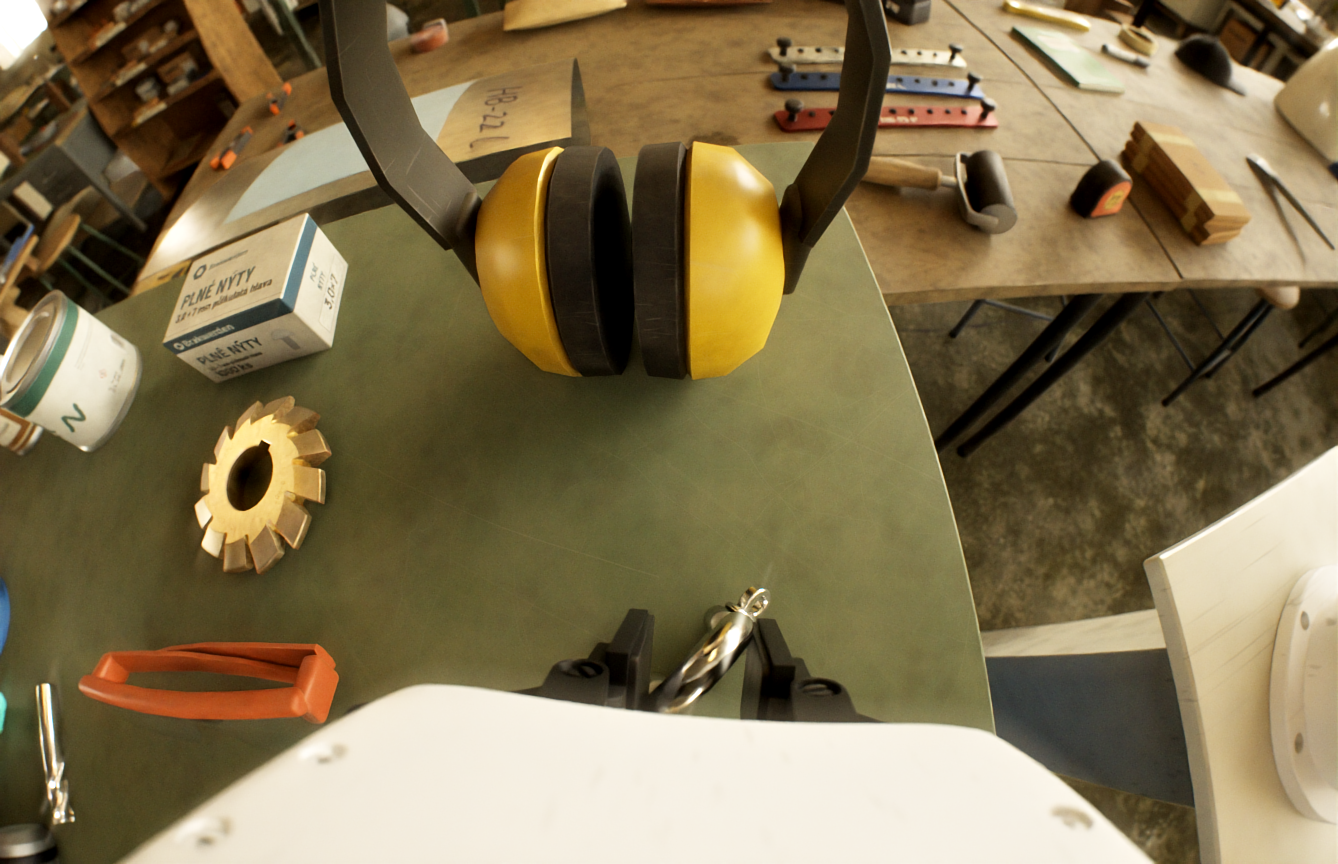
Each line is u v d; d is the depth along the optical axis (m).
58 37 1.220
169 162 2.111
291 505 0.190
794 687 0.094
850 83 0.103
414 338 0.234
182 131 2.210
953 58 0.633
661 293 0.143
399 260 0.259
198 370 0.225
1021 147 0.544
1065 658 0.267
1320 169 0.538
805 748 0.056
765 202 0.139
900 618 0.163
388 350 0.233
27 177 1.493
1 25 2.842
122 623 0.183
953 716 0.146
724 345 0.157
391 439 0.212
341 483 0.206
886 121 0.564
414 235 0.266
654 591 0.177
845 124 0.113
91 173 1.688
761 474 0.191
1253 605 0.126
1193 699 0.119
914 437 0.191
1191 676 0.123
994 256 0.468
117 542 0.203
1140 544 1.009
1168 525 1.013
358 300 0.250
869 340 0.211
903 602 0.165
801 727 0.064
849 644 0.162
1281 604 0.122
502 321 0.164
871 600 0.167
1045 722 0.284
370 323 0.242
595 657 0.120
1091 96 0.606
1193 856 0.617
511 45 0.749
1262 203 0.491
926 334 1.335
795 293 0.224
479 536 0.191
